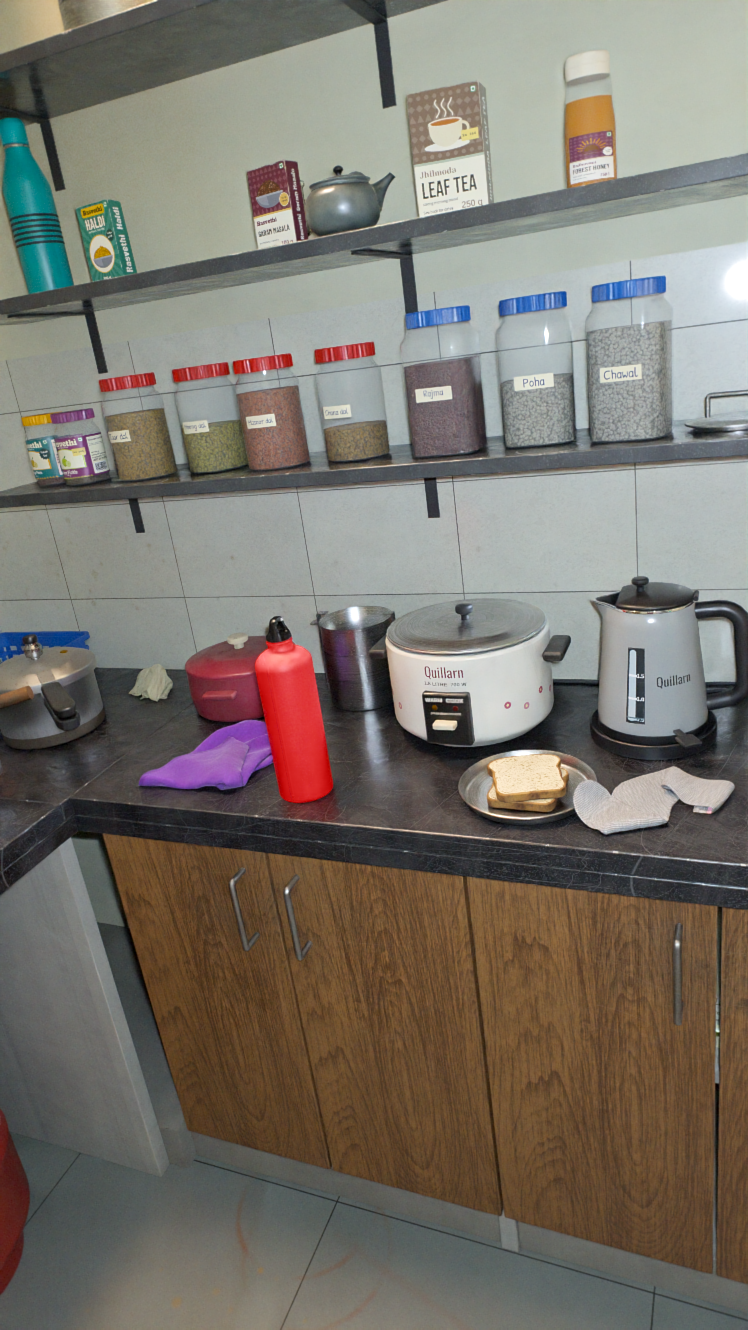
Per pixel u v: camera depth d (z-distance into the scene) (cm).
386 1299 136.9
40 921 145.8
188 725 152.8
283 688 114.6
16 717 149.1
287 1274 142.7
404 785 122.1
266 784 127.9
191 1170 163.5
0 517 184.6
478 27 118.4
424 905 117.6
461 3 118.1
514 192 124.6
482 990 119.6
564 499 138.8
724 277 119.0
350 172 131.8
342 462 132.7
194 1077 152.5
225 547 166.4
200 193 141.6
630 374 109.9
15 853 122.8
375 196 115.4
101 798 130.7
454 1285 137.5
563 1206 130.3
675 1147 117.6
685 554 135.2
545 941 112.3
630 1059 114.6
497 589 149.0
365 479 124.9
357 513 153.3
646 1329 128.0
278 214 121.6
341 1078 137.9
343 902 123.0
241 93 133.2
